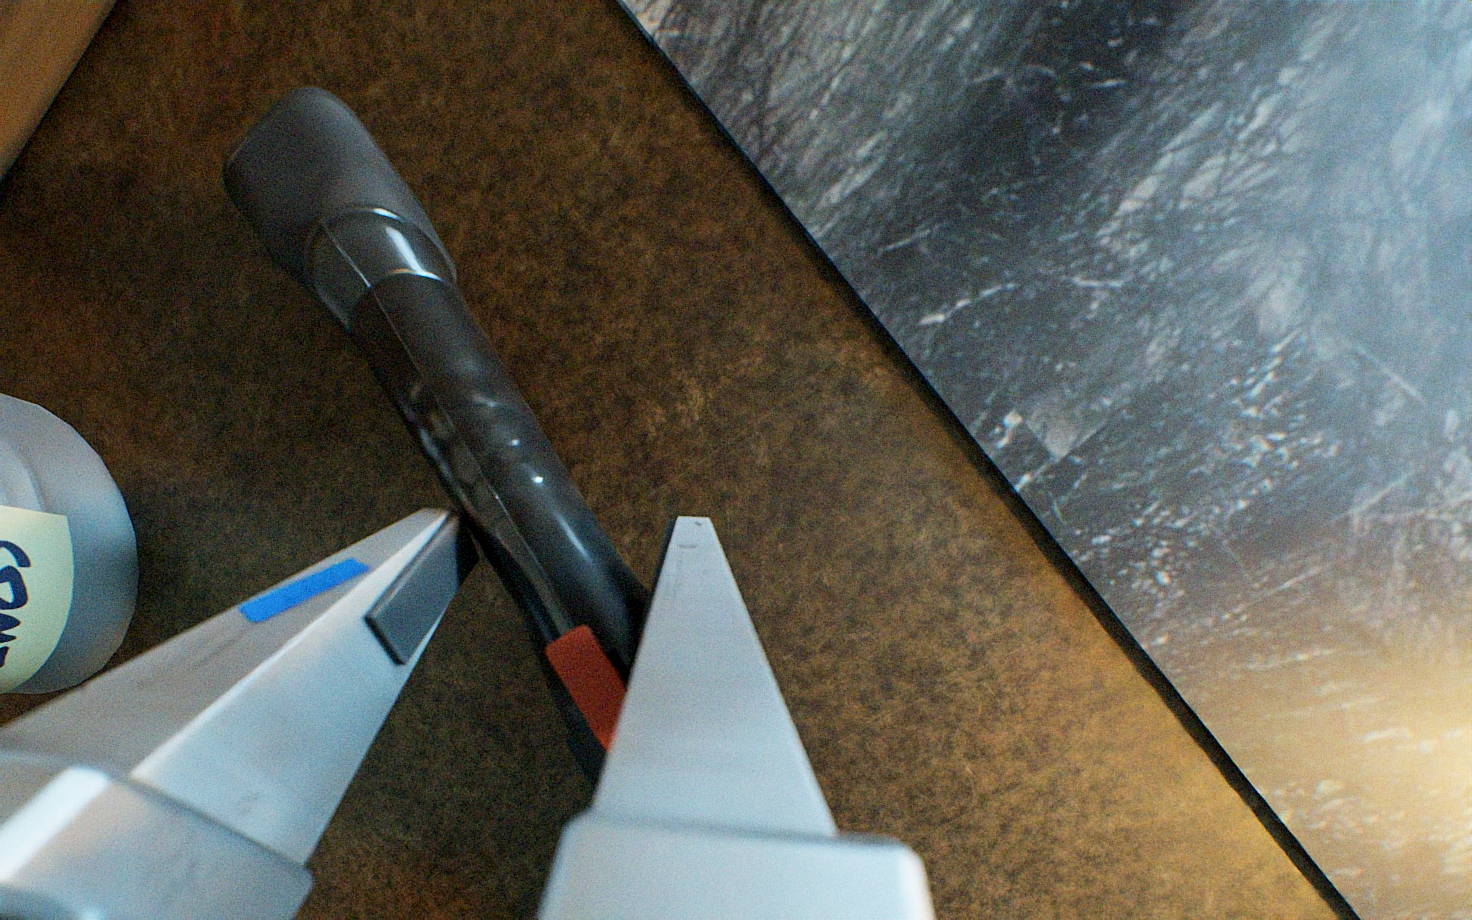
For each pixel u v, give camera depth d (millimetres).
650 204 103
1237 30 86
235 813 54
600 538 93
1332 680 98
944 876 115
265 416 120
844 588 109
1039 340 96
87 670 133
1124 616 101
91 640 127
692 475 109
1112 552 100
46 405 126
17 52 106
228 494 124
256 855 56
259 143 78
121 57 112
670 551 76
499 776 125
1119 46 89
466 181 107
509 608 119
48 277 121
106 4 108
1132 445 97
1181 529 98
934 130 94
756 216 101
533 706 121
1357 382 91
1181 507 97
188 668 56
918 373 100
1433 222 87
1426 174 86
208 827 51
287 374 117
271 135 78
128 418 124
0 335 125
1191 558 98
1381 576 95
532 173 105
